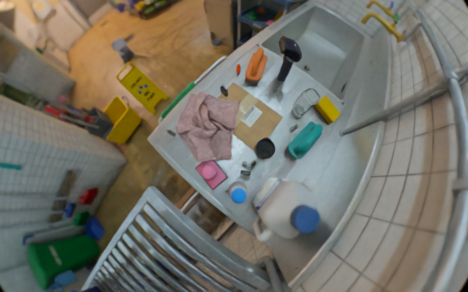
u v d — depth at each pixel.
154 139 0.488
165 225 0.285
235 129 0.482
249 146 0.468
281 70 0.462
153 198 0.299
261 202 0.308
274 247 0.367
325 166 0.447
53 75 1.210
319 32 0.892
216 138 0.459
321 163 0.450
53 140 0.531
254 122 0.486
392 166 0.191
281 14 0.969
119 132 1.143
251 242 0.573
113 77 1.634
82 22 1.953
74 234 0.949
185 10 1.943
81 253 0.800
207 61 1.585
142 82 1.128
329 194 0.330
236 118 0.491
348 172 0.311
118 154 1.265
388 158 0.213
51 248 0.522
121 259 0.258
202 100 0.463
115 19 2.167
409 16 0.217
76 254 0.738
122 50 1.543
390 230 0.122
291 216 0.199
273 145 0.442
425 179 0.102
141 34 1.841
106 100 1.542
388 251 0.102
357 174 0.271
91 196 0.957
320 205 0.334
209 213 1.160
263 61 0.503
